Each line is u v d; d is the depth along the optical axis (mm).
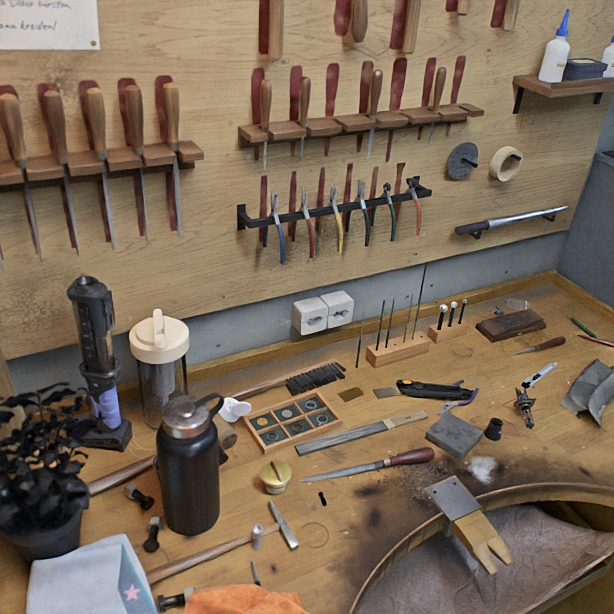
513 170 1375
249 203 1129
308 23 1004
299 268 1266
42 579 895
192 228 1100
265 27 974
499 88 1268
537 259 1679
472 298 1600
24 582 914
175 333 1083
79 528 935
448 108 1201
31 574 893
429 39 1128
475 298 1606
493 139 1335
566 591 1185
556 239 1672
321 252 1271
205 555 954
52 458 821
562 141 1442
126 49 896
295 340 1388
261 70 1008
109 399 1072
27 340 1062
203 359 1303
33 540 856
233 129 1039
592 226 1616
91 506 1030
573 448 1210
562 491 1145
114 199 1005
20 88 858
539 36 1246
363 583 946
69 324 1084
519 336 1510
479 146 1326
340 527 1027
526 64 1268
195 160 973
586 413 1295
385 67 1115
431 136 1200
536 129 1381
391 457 1138
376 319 1476
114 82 912
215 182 1074
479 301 1620
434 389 1306
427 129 1235
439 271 1514
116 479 1057
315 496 1076
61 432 1161
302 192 1124
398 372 1368
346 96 1108
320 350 1415
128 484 1046
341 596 927
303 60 1034
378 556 986
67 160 900
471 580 1137
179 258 1120
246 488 1081
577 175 1534
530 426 1239
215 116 1012
